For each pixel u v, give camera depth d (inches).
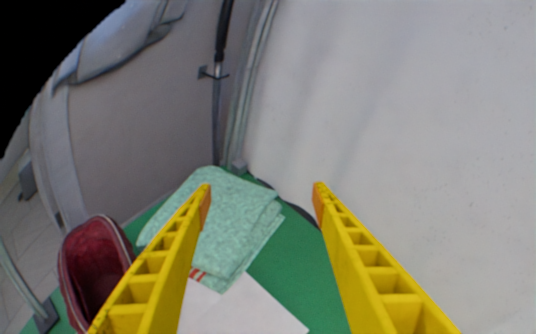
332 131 20.83
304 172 24.70
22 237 38.67
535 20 8.53
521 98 12.52
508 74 11.97
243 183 25.50
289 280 24.50
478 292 22.48
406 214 22.10
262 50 18.19
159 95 31.86
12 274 10.29
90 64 14.86
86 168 29.30
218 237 22.58
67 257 13.90
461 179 17.99
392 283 3.94
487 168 16.41
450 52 12.51
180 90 34.50
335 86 17.94
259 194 25.45
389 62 14.82
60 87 13.58
